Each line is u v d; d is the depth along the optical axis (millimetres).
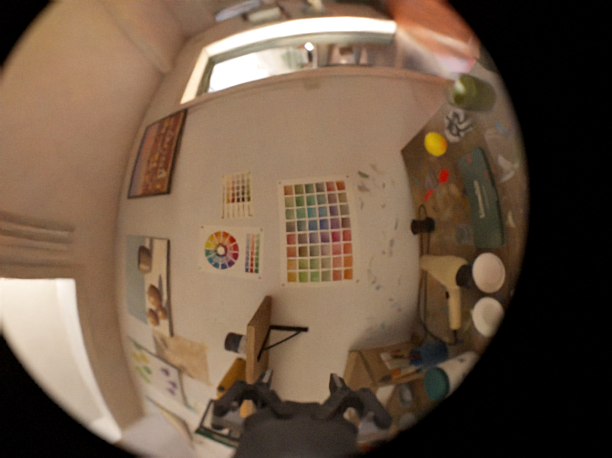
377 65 1215
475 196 136
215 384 464
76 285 553
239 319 534
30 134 332
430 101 438
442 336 147
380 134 521
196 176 765
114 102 863
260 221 609
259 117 733
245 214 631
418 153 350
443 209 256
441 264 205
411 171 404
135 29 734
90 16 367
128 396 481
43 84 317
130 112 1030
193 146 828
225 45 1209
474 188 138
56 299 699
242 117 767
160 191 790
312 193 566
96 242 765
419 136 327
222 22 1452
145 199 866
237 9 1530
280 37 1103
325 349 400
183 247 693
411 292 348
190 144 840
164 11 1048
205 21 1390
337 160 565
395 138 493
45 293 620
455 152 193
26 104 260
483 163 107
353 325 397
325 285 472
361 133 552
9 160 236
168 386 496
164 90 1197
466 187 162
